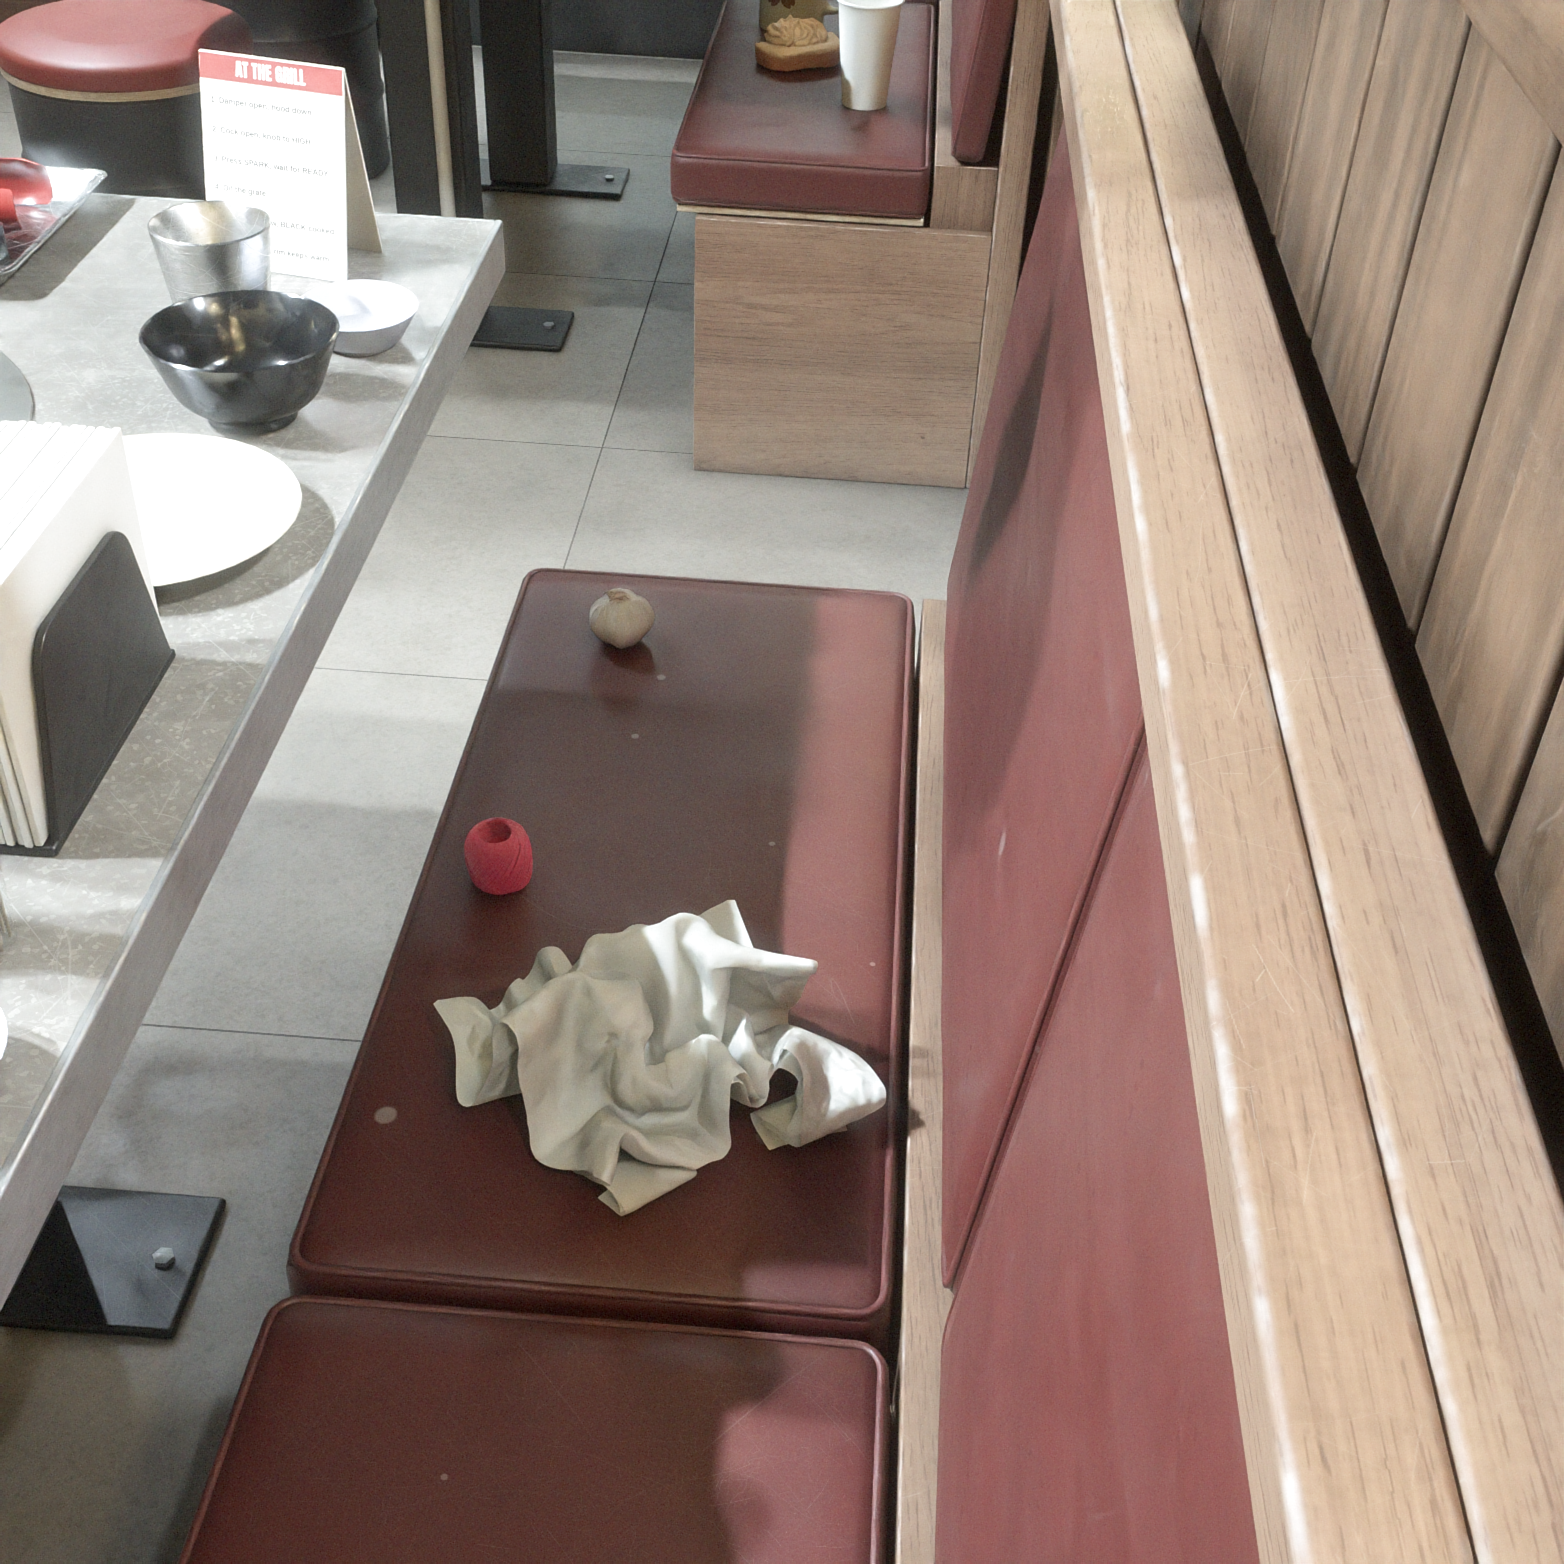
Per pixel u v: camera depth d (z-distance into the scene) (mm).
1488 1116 447
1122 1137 641
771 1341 991
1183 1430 523
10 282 1296
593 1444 932
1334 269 796
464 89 2756
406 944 1219
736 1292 1013
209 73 1278
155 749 887
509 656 1482
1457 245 626
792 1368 974
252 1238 1578
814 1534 900
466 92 2769
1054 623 960
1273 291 918
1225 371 766
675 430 2755
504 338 2955
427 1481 914
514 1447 929
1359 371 741
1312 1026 469
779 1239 1037
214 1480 917
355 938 1872
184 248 1171
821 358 2542
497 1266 1020
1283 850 524
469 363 2905
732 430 2618
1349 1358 392
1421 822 536
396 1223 1038
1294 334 863
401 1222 1039
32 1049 733
